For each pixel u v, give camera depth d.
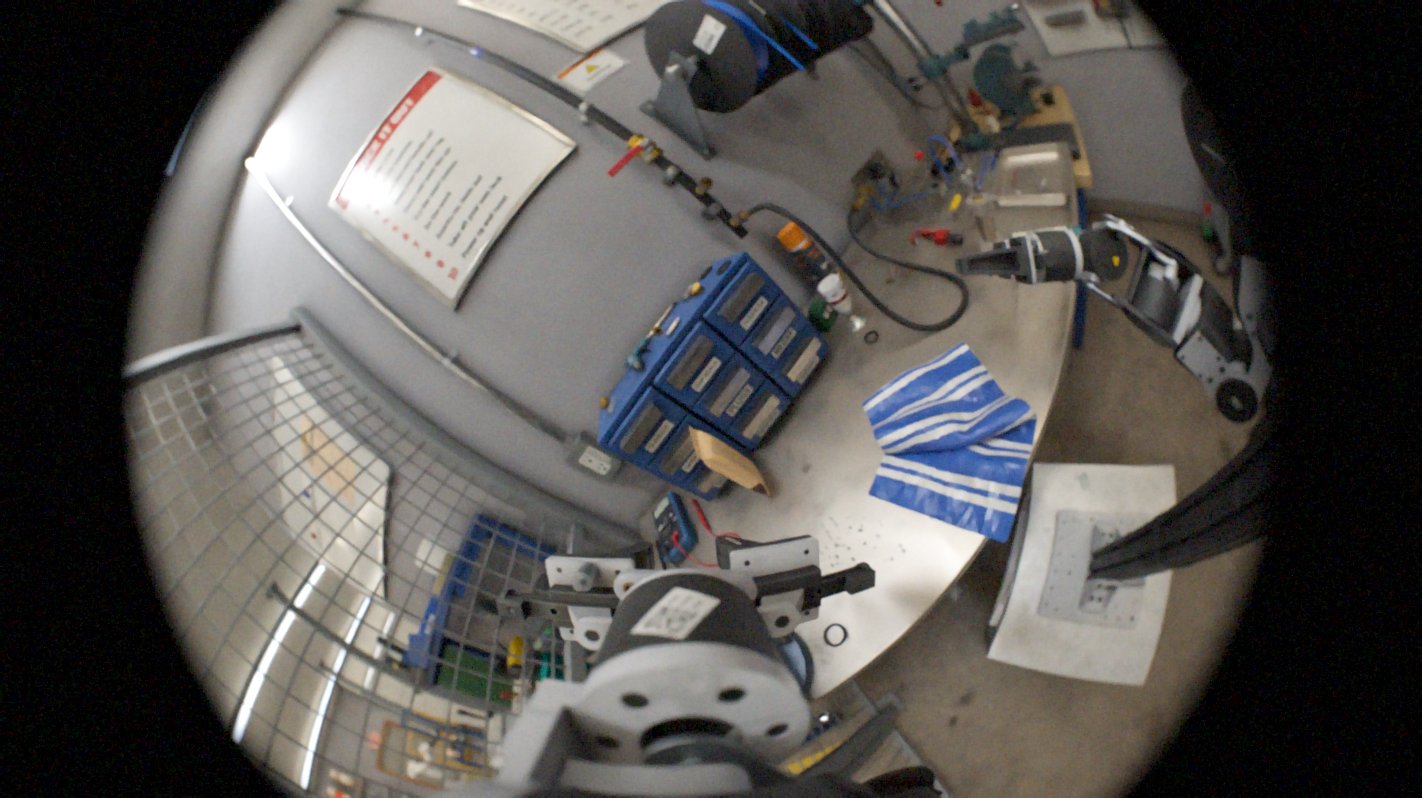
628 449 0.441
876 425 0.372
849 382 0.470
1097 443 0.366
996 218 0.311
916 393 0.345
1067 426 0.499
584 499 0.692
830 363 0.533
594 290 0.551
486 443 0.563
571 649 0.327
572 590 0.099
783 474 0.477
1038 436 0.178
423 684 0.360
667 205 0.537
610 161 0.463
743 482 0.433
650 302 0.597
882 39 0.439
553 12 0.219
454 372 0.472
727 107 0.388
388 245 0.330
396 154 0.250
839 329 0.563
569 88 0.358
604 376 0.616
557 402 0.597
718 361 0.468
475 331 0.486
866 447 0.377
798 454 0.476
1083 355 0.486
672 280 0.597
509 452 0.589
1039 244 0.129
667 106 0.408
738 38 0.216
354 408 0.389
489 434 0.560
